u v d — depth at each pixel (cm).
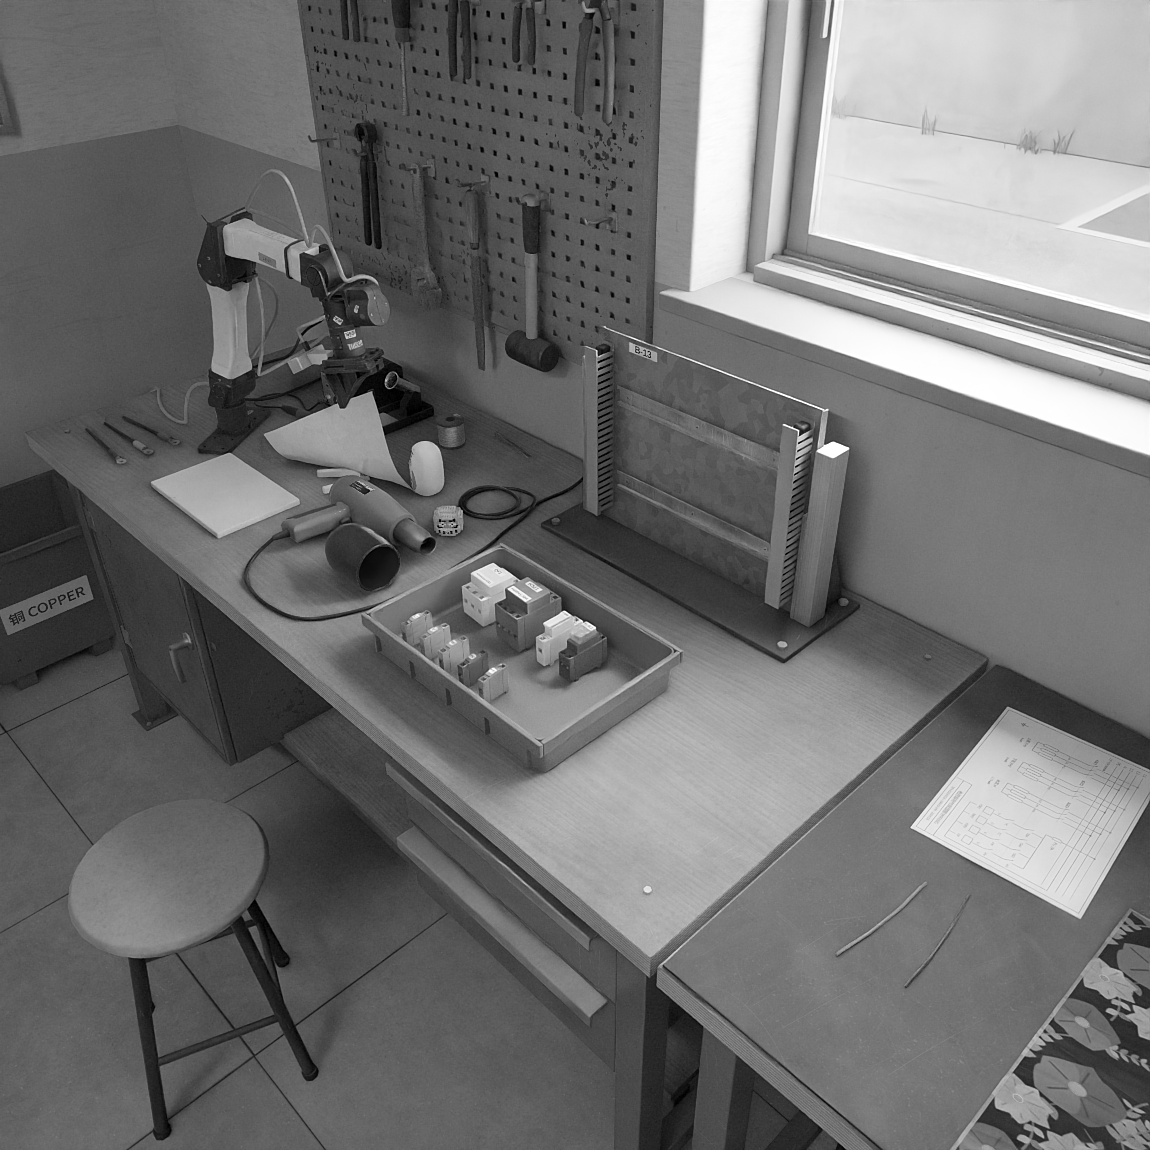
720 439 166.3
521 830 135.6
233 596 178.1
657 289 184.7
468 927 169.0
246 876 170.4
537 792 141.0
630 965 133.0
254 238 192.9
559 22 174.1
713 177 171.8
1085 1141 102.9
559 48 176.3
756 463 161.9
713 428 165.5
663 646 155.5
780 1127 184.8
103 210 283.0
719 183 173.4
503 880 151.9
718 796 140.0
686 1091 173.3
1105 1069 108.8
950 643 165.6
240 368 215.3
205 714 230.8
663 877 129.3
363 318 188.7
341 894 226.4
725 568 177.8
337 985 208.6
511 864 141.7
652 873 129.8
